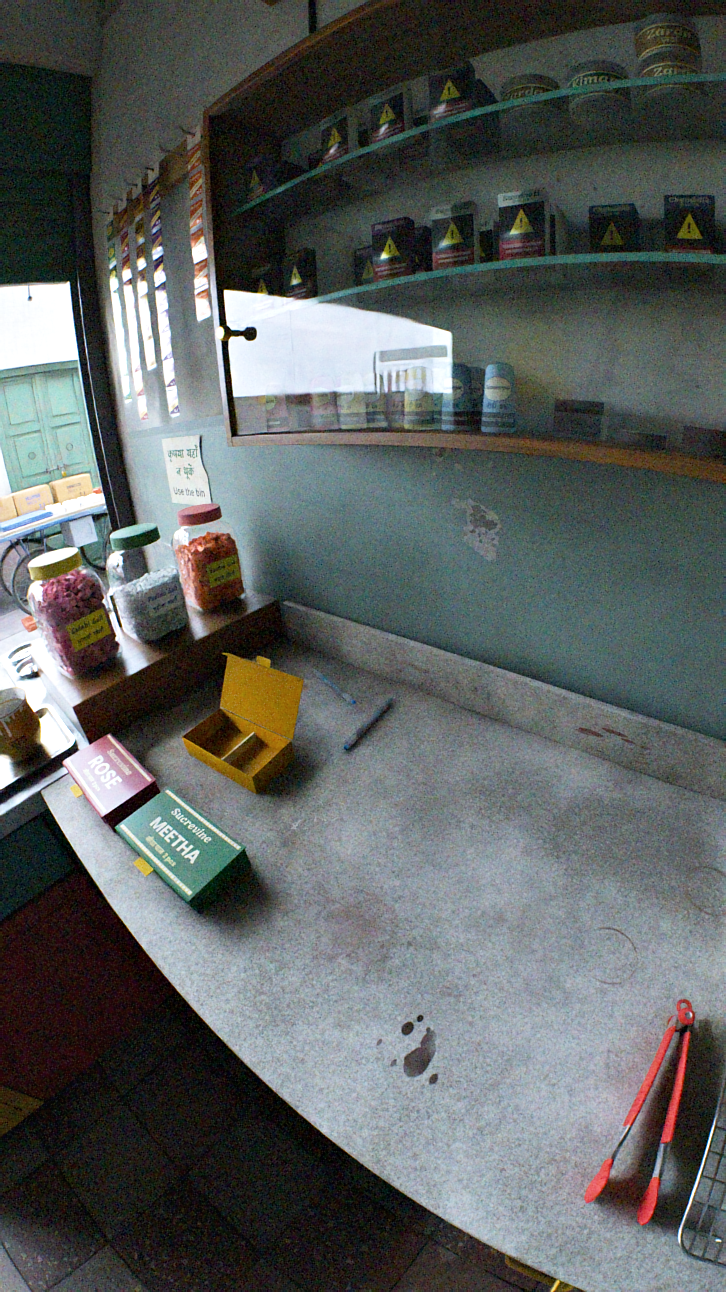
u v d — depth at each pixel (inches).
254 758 25.03
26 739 23.52
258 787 22.58
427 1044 11.94
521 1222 6.54
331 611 34.70
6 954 20.61
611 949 14.20
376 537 28.90
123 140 25.46
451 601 27.44
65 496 131.80
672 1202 5.97
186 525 31.91
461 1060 11.35
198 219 23.47
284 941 15.56
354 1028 12.54
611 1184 7.01
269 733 25.25
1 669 33.01
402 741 26.11
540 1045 11.47
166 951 14.79
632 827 19.27
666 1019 11.32
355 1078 10.98
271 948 15.27
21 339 114.29
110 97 23.59
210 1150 24.25
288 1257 16.63
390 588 30.03
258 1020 12.69
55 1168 19.43
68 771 21.74
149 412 39.41
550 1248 5.69
